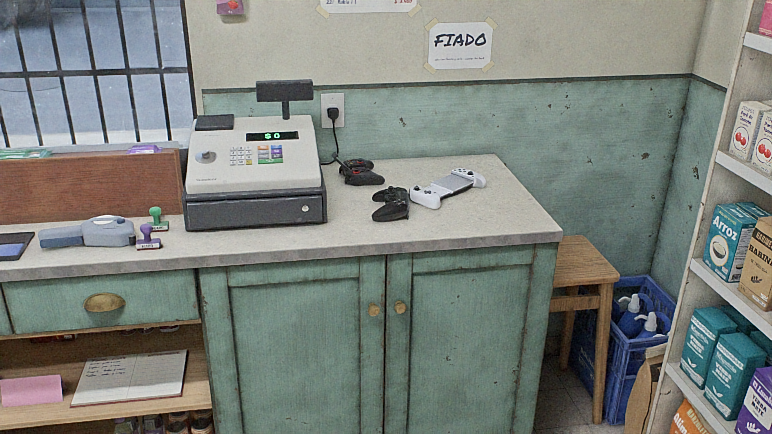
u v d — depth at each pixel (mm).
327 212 1943
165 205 1899
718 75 2249
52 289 1691
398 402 2040
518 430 2175
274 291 1811
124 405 1936
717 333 1849
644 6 2252
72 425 2309
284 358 1910
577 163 2466
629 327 2675
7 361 2107
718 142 1746
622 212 2591
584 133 2418
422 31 2163
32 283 1675
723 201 1824
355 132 2271
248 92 2152
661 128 2462
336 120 2234
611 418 2454
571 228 2583
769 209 1862
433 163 2299
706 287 1945
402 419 2072
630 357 2587
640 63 2338
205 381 2033
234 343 1860
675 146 2505
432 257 1839
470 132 2341
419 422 2099
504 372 2070
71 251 1718
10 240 1761
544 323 2004
